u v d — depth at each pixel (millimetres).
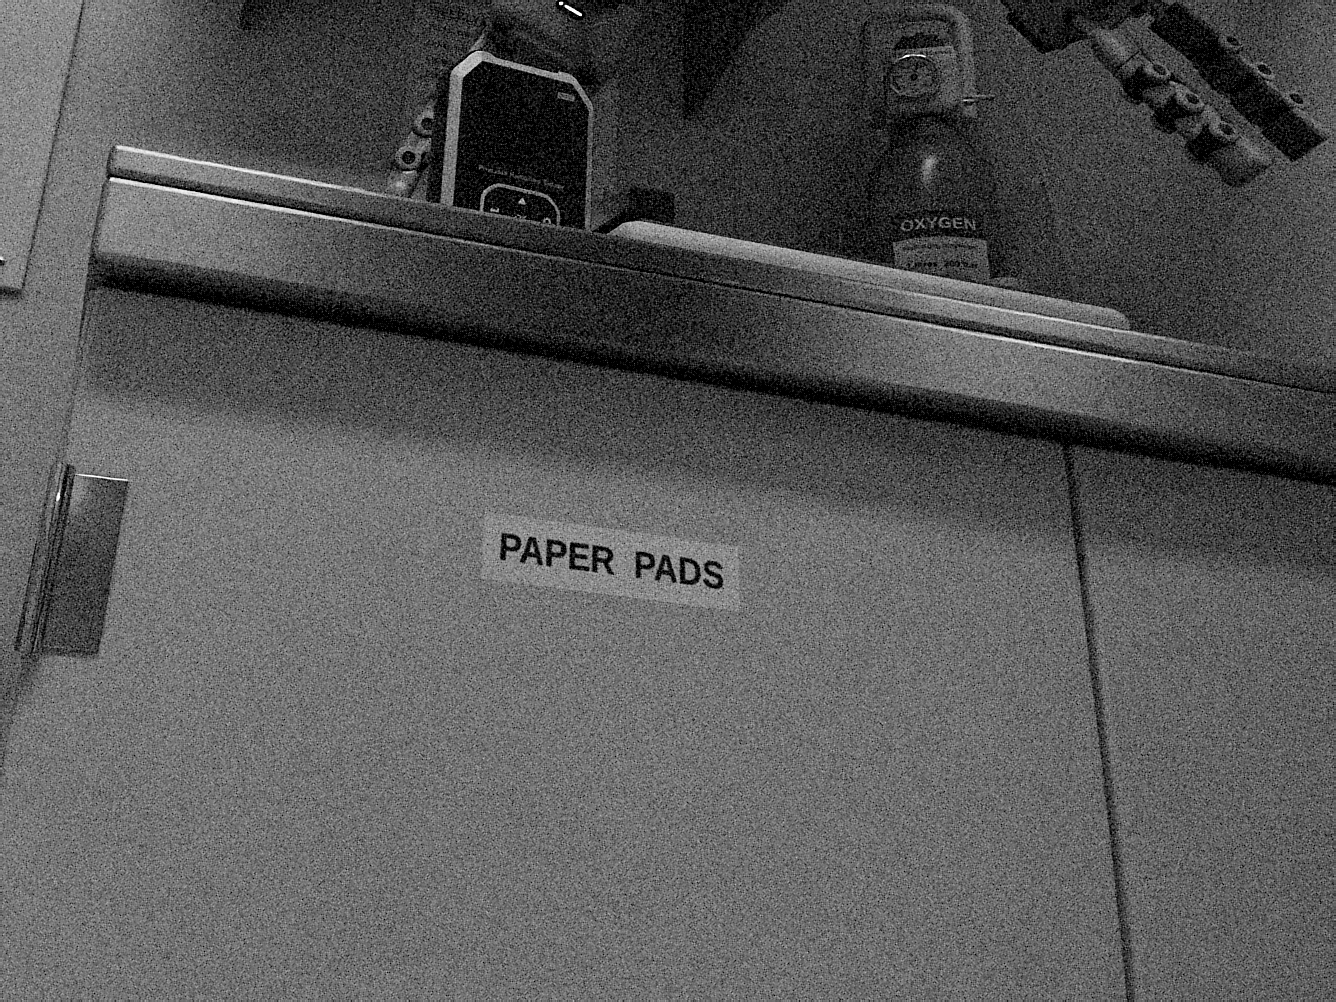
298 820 360
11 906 335
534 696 389
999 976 394
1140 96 698
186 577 375
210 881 349
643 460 426
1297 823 439
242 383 401
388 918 357
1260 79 703
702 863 384
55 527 366
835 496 439
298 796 362
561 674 393
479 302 410
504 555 402
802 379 437
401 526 397
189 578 376
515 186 514
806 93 1129
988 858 407
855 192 1103
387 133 1008
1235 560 471
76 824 346
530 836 374
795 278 444
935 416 470
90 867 343
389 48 1037
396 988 351
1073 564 453
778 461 439
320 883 356
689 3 1116
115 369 392
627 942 371
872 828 401
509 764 380
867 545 436
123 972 336
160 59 981
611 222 664
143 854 347
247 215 400
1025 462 464
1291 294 812
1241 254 853
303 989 345
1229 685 452
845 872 394
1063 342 464
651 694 398
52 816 345
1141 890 416
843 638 421
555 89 537
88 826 346
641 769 389
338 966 350
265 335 408
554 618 399
